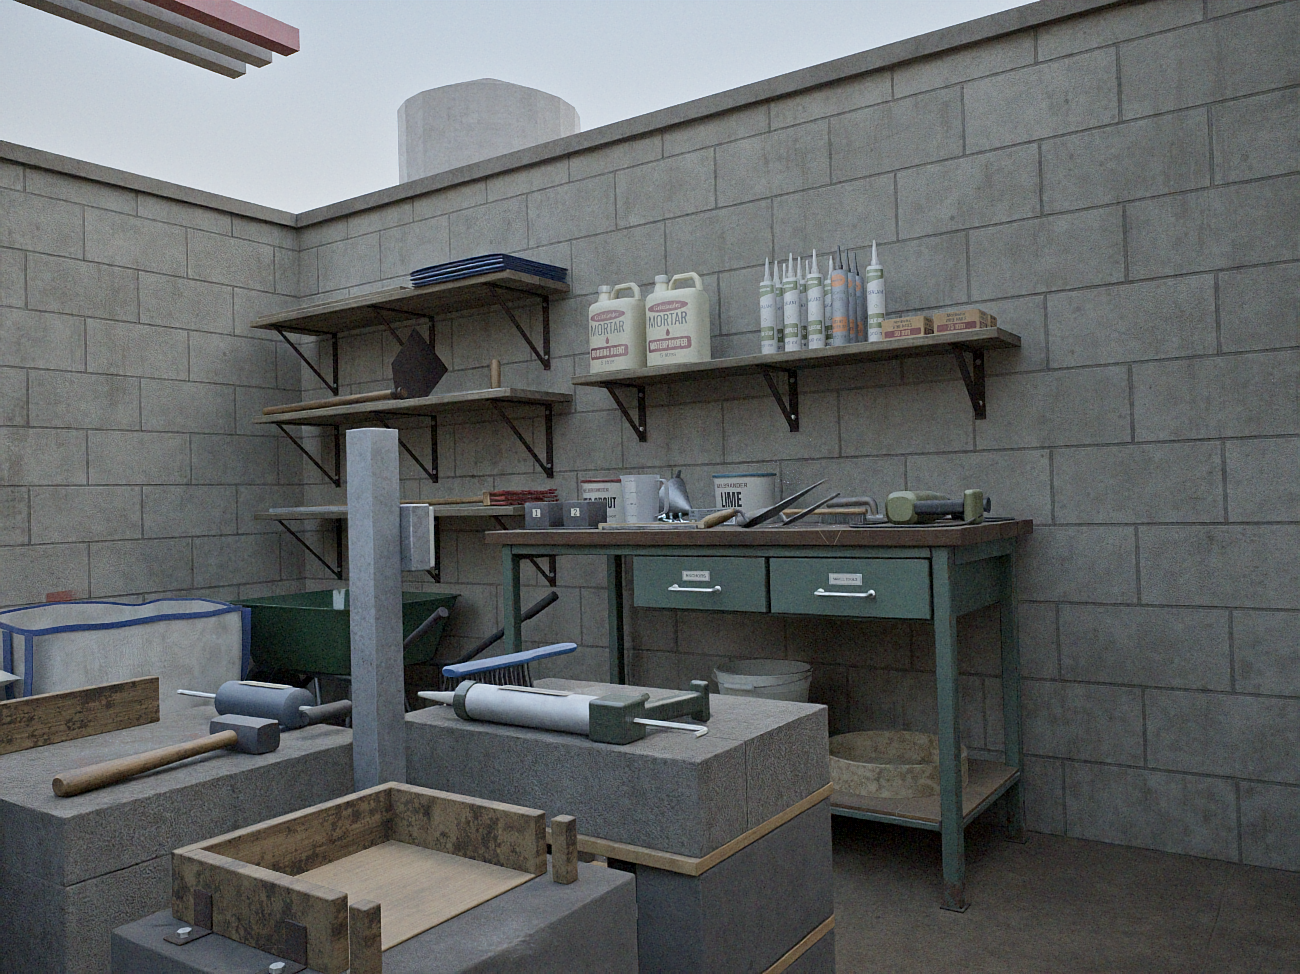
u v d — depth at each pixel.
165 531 4.044
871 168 3.067
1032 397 2.802
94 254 3.854
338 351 4.452
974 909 2.300
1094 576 2.711
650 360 3.258
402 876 1.161
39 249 3.692
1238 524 2.524
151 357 4.023
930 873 2.524
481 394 3.506
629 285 3.360
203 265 4.221
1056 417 2.766
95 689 1.507
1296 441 2.456
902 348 2.780
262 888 0.984
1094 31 2.714
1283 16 2.473
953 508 2.449
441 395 3.619
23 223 3.650
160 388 4.049
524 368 3.845
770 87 3.226
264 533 4.411
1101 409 2.702
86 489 3.798
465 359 4.019
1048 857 2.610
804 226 3.191
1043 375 2.786
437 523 4.096
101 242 3.877
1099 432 2.705
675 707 1.432
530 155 3.791
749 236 3.302
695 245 3.418
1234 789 2.527
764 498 3.021
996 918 2.249
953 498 2.925
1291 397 2.462
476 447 3.984
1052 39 2.774
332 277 4.475
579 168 3.698
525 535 2.982
